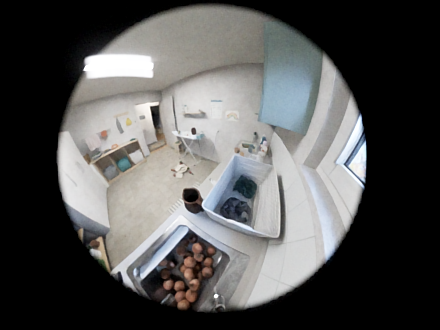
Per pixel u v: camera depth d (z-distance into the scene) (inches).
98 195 28.27
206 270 9.02
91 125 30.36
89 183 23.34
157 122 209.73
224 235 13.62
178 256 12.62
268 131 49.44
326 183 5.95
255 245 10.80
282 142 26.38
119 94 44.78
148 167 84.08
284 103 11.51
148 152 106.81
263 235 7.99
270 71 9.39
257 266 6.64
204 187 25.56
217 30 10.26
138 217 36.85
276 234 7.25
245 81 39.90
